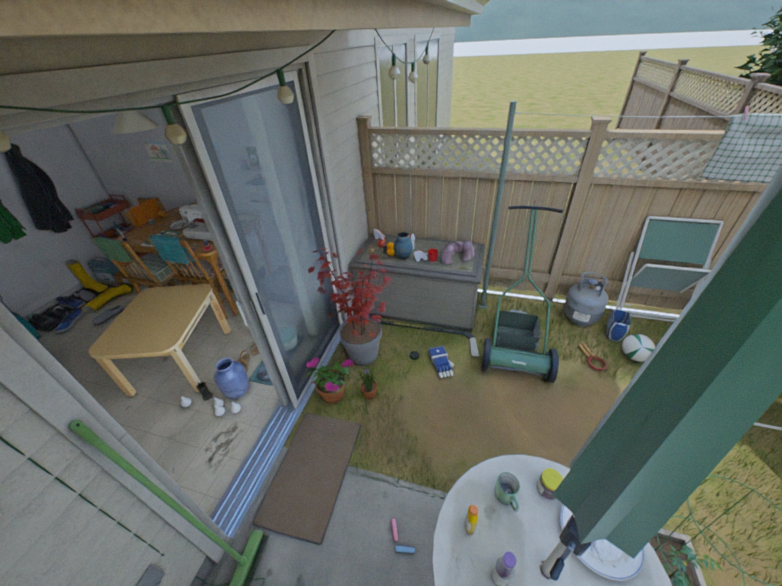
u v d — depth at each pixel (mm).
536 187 2736
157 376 2752
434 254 2757
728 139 2013
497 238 3092
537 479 1342
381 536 1805
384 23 718
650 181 2459
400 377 2630
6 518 886
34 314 3291
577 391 2454
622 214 2680
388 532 1818
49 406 939
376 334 2638
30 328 3112
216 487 2043
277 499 1964
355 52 2589
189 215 2933
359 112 2793
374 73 3008
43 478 956
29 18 188
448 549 1175
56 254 3521
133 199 3863
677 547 1501
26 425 907
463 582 1103
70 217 3451
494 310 3198
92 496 1097
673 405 496
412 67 1255
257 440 2270
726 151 2046
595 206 2699
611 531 726
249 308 1903
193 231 2990
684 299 2951
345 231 2825
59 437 987
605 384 2492
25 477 919
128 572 1253
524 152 2605
